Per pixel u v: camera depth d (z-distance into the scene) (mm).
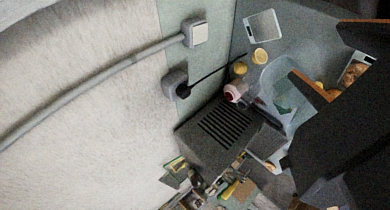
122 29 259
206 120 665
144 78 375
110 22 233
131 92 368
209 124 650
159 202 1464
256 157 941
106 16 221
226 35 539
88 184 417
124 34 268
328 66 329
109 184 518
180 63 443
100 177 450
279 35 395
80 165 351
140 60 335
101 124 345
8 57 128
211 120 664
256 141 830
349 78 266
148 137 544
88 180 408
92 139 344
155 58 365
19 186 207
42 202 282
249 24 454
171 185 1265
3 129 153
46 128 229
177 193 1939
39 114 195
